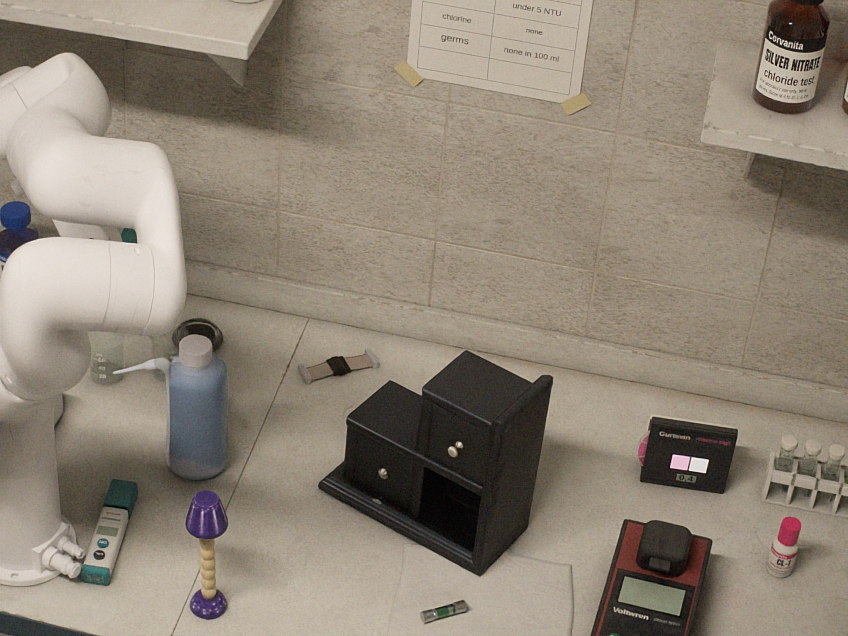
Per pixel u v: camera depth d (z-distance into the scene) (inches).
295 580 84.15
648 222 91.10
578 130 88.80
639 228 91.43
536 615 83.53
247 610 82.51
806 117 79.23
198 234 97.58
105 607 81.92
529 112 88.78
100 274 66.34
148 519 86.37
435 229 94.15
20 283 65.36
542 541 87.24
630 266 92.92
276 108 91.73
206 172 95.03
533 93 88.01
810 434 94.45
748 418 95.07
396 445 84.98
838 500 89.23
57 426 90.75
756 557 87.37
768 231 89.88
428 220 93.88
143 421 91.53
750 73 81.69
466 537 85.92
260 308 99.02
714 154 87.94
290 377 94.92
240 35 80.88
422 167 92.02
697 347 95.04
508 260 94.31
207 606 81.71
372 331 98.24
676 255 91.91
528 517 87.28
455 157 91.24
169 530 85.94
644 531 83.35
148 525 86.07
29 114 72.42
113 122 94.36
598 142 88.96
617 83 86.78
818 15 76.79
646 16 84.31
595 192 90.72
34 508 80.54
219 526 78.71
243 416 92.39
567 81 87.21
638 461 91.99
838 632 83.94
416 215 93.85
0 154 77.44
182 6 82.52
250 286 98.25
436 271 95.70
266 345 96.72
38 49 92.59
